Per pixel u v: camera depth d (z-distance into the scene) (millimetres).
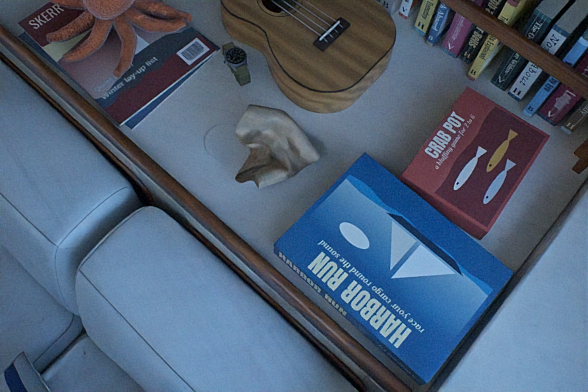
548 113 918
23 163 910
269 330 821
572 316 747
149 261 850
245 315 824
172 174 877
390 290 765
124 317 833
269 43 897
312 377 798
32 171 906
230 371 794
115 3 883
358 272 774
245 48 974
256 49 967
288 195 869
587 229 797
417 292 765
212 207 857
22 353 1111
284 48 893
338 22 905
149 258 852
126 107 909
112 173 927
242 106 928
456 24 919
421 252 788
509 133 873
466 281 773
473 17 841
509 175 844
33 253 930
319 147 903
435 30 949
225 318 819
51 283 974
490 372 716
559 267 773
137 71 936
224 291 837
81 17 936
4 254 1258
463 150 859
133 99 915
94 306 871
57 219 882
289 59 886
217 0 1013
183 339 809
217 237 838
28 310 1205
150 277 840
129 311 832
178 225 897
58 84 898
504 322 742
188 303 825
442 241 795
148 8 956
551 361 724
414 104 940
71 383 1148
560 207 874
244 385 788
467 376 713
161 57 948
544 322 743
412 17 1011
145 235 869
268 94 939
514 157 856
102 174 918
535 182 890
